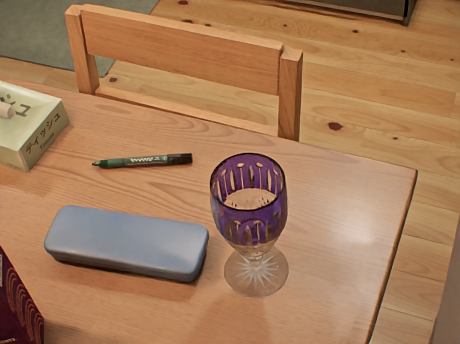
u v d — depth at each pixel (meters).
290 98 1.102
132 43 1.168
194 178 1.015
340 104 2.072
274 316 0.862
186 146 1.056
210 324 0.862
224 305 0.878
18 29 2.432
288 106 1.114
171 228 0.919
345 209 0.958
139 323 0.871
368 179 0.988
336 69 2.171
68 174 1.039
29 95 1.084
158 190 1.006
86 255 0.903
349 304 0.864
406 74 2.132
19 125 1.043
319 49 2.237
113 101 1.133
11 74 2.285
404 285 1.668
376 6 2.264
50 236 0.927
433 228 1.765
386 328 1.600
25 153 1.028
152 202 0.993
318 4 2.372
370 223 0.939
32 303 0.842
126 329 0.867
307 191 0.983
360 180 0.988
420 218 1.788
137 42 1.162
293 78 1.076
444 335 0.549
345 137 1.987
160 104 1.242
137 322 0.872
